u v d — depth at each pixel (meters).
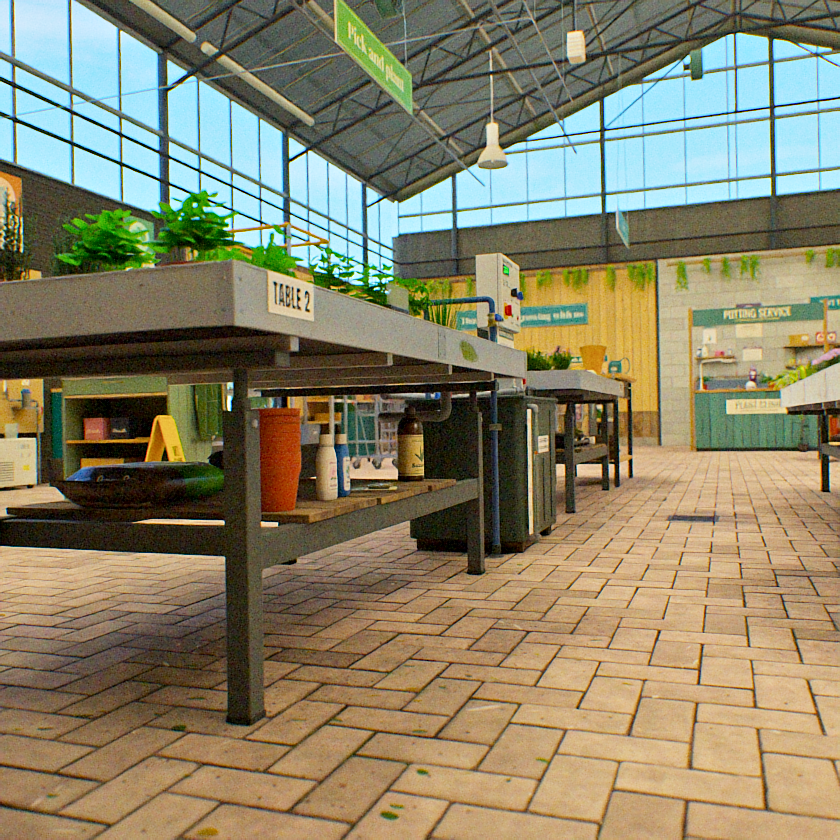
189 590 2.678
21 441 7.181
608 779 1.224
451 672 1.755
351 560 3.201
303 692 1.644
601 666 1.779
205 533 1.693
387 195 15.132
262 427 1.722
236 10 9.837
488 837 1.062
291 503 1.758
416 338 2.026
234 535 1.476
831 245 13.792
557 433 5.176
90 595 2.627
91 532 1.795
